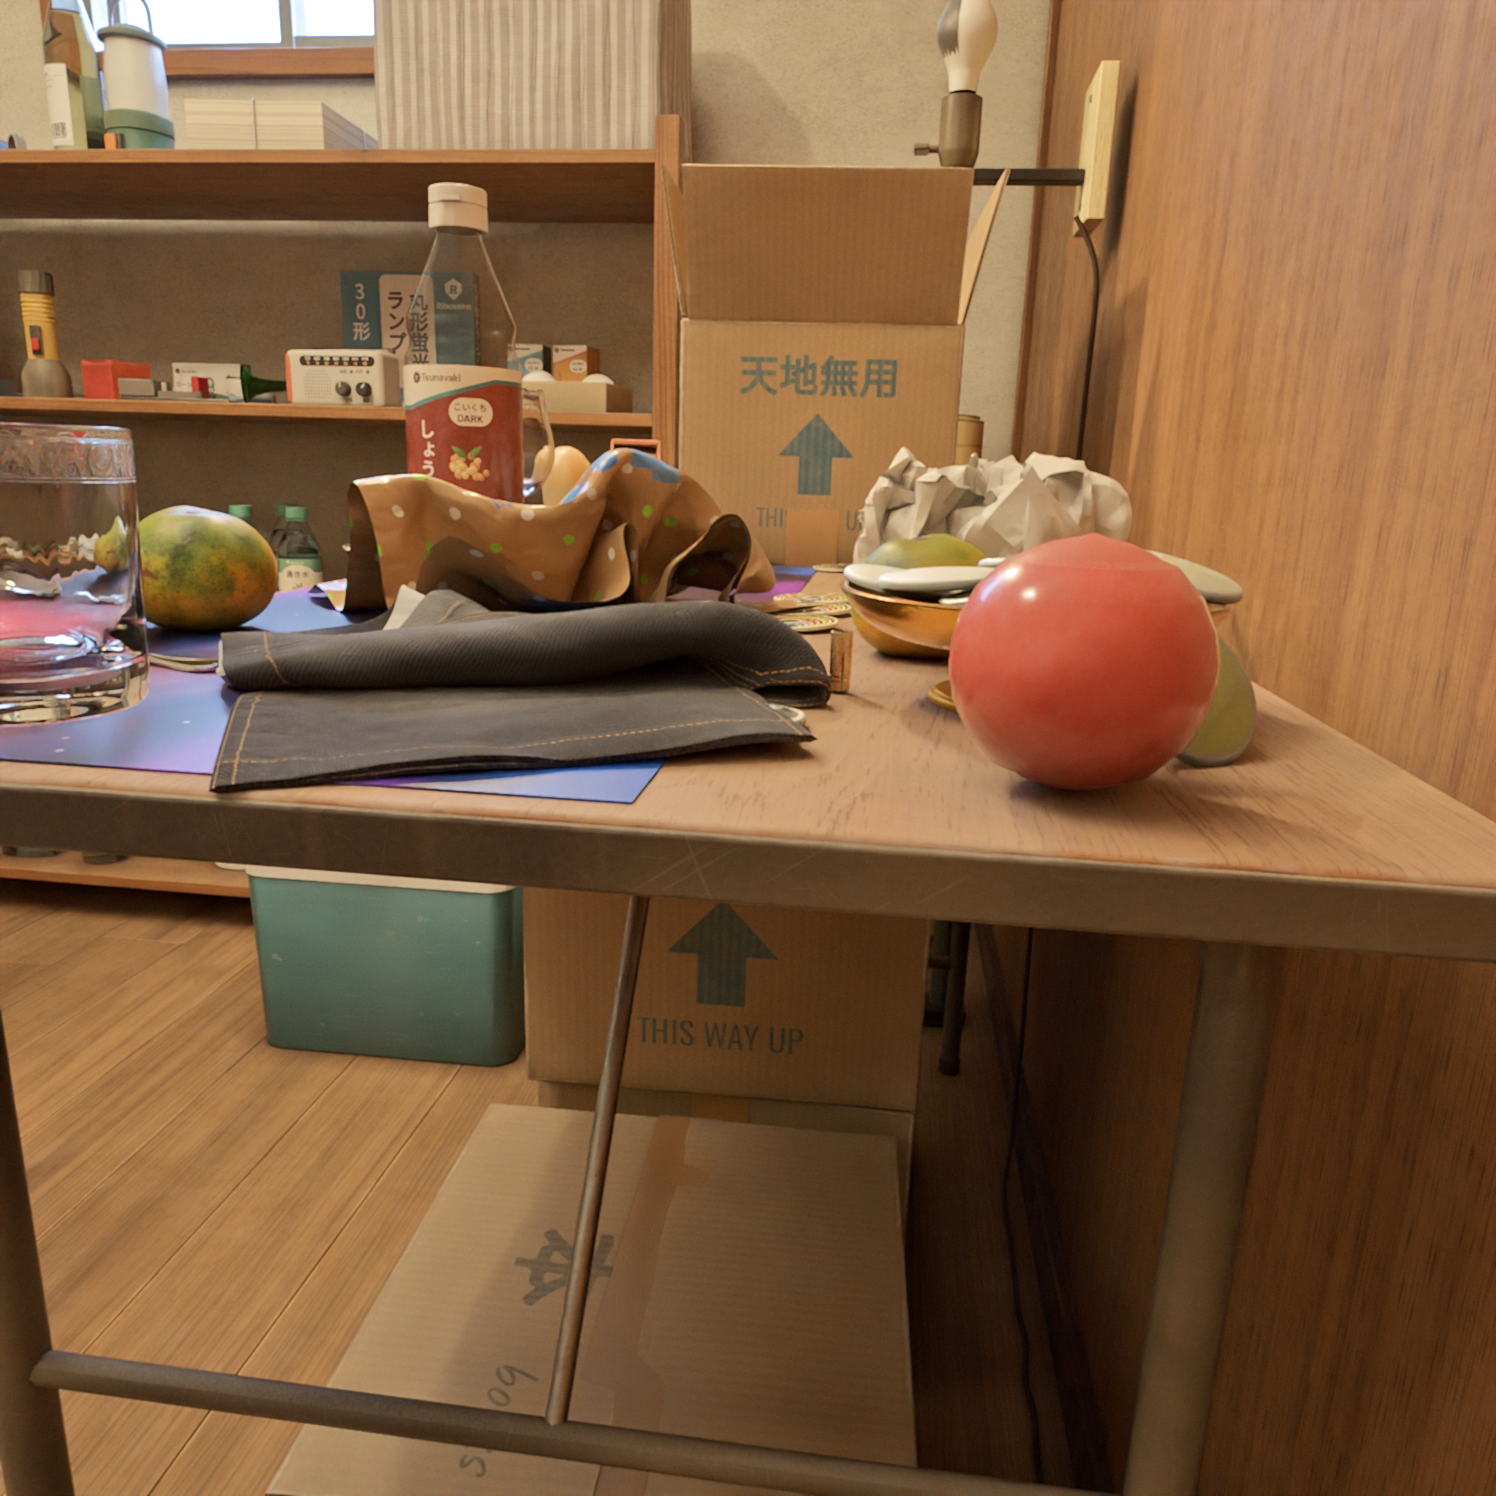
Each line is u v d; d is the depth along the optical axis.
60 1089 1.515
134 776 0.336
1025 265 1.963
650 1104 1.034
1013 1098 1.490
